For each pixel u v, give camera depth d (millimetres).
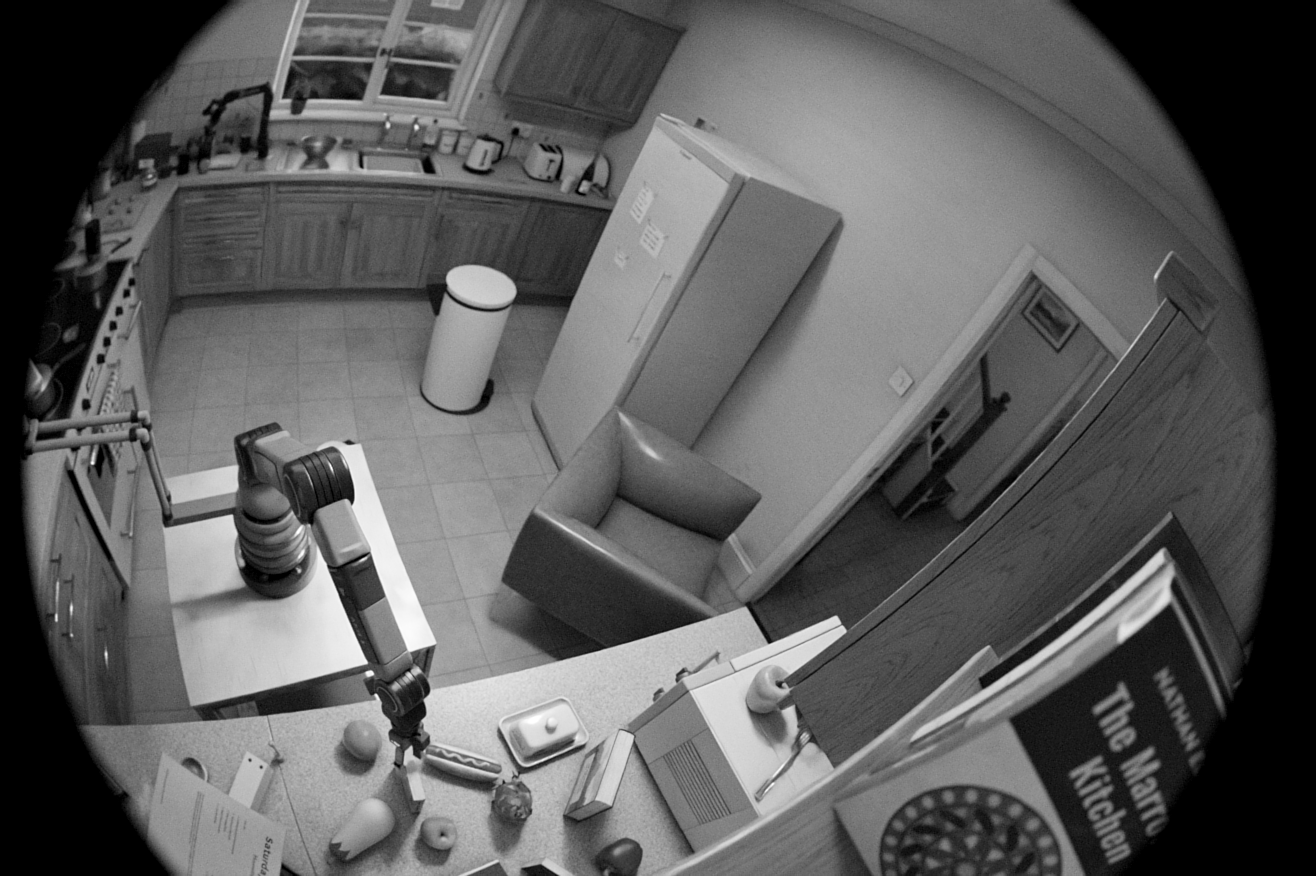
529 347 3520
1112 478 411
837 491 2302
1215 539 309
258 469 732
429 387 2782
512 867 854
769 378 2586
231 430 2151
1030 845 192
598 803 870
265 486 859
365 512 1250
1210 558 313
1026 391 3814
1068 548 454
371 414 2618
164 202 1631
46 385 821
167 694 1307
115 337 1291
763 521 2684
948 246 1780
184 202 1913
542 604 1974
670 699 1029
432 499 2460
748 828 281
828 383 2320
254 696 860
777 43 2230
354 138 2684
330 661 977
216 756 714
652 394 2512
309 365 2633
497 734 1043
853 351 2200
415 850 799
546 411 2951
